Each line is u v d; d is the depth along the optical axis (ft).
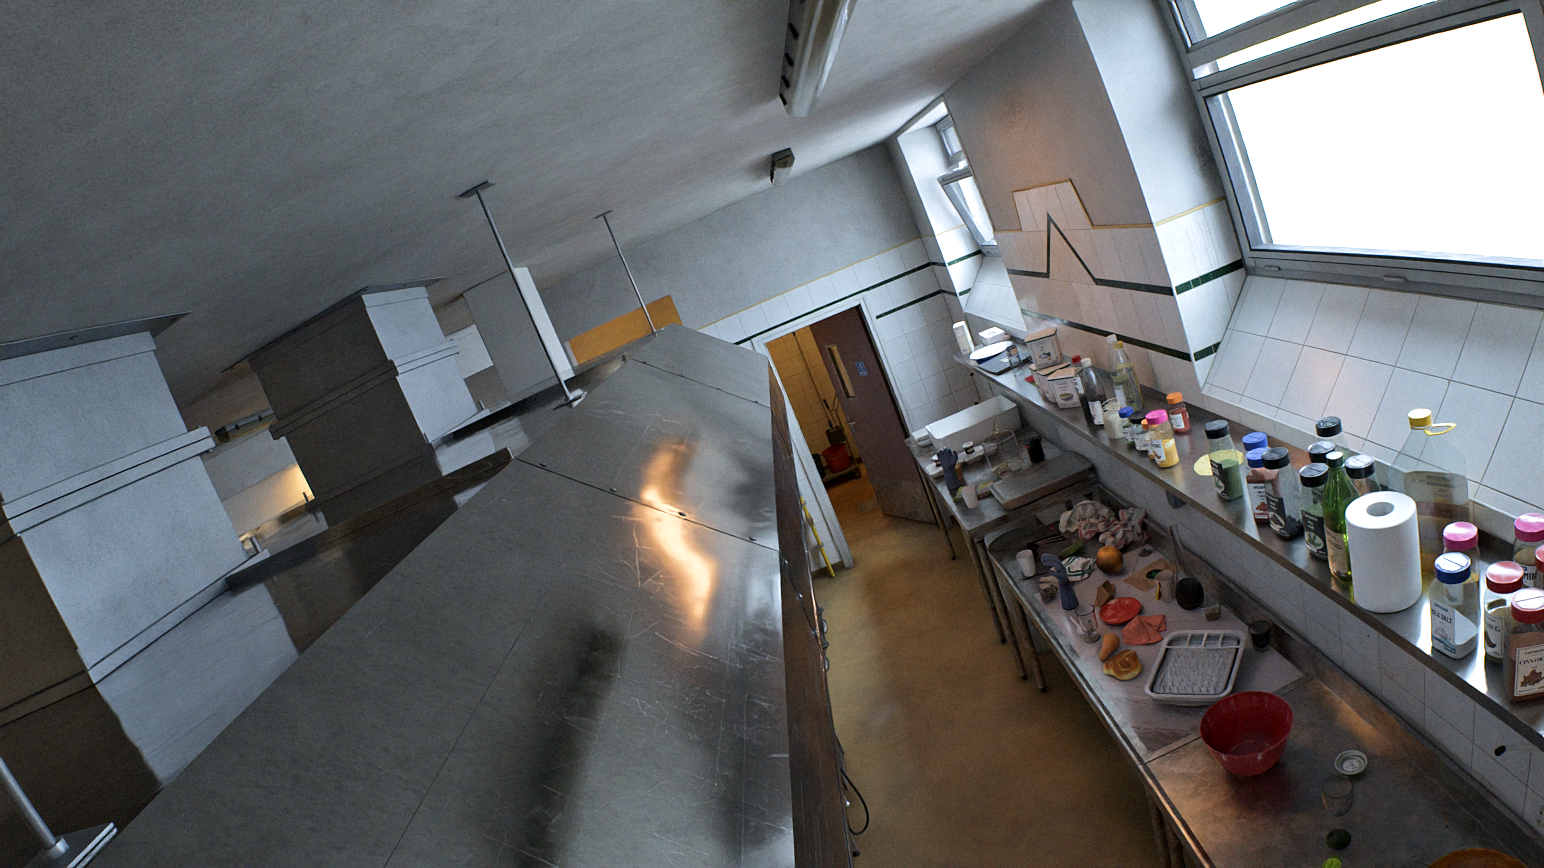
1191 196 7.711
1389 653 5.756
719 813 2.176
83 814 1.456
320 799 1.644
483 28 3.073
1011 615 16.586
